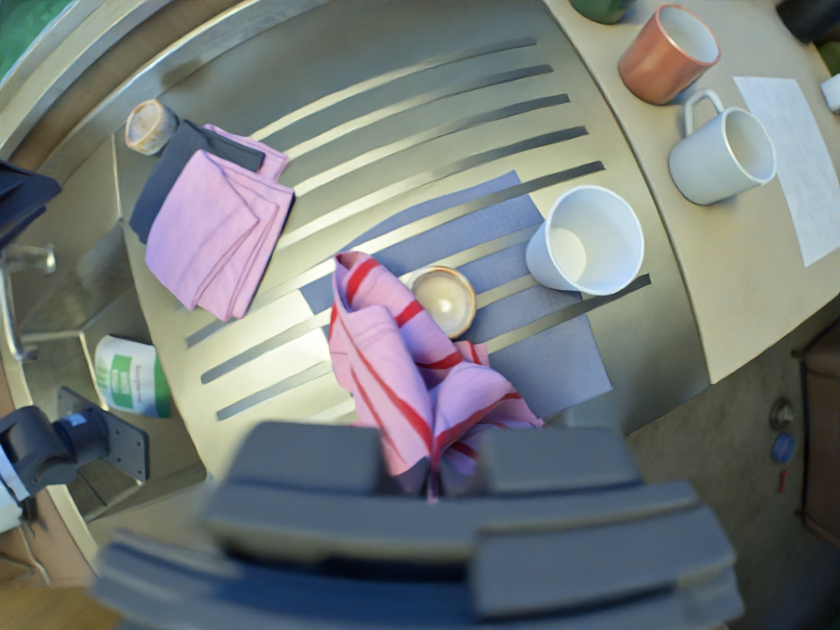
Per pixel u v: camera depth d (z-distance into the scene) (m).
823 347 1.119
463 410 0.156
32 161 0.195
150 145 0.237
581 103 0.301
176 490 0.321
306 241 0.300
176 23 0.194
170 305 0.295
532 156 0.305
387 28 0.279
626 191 0.314
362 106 0.289
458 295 0.302
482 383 0.169
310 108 0.284
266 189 0.280
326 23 0.272
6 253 0.188
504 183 0.305
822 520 1.192
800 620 1.697
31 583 0.312
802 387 1.368
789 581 1.569
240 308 0.295
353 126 0.289
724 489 1.383
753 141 0.241
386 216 0.303
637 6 0.288
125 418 0.450
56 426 0.229
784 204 0.327
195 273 0.274
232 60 0.268
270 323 0.306
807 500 1.320
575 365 0.327
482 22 0.284
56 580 0.316
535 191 0.309
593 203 0.243
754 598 1.538
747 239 0.328
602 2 0.254
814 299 0.345
